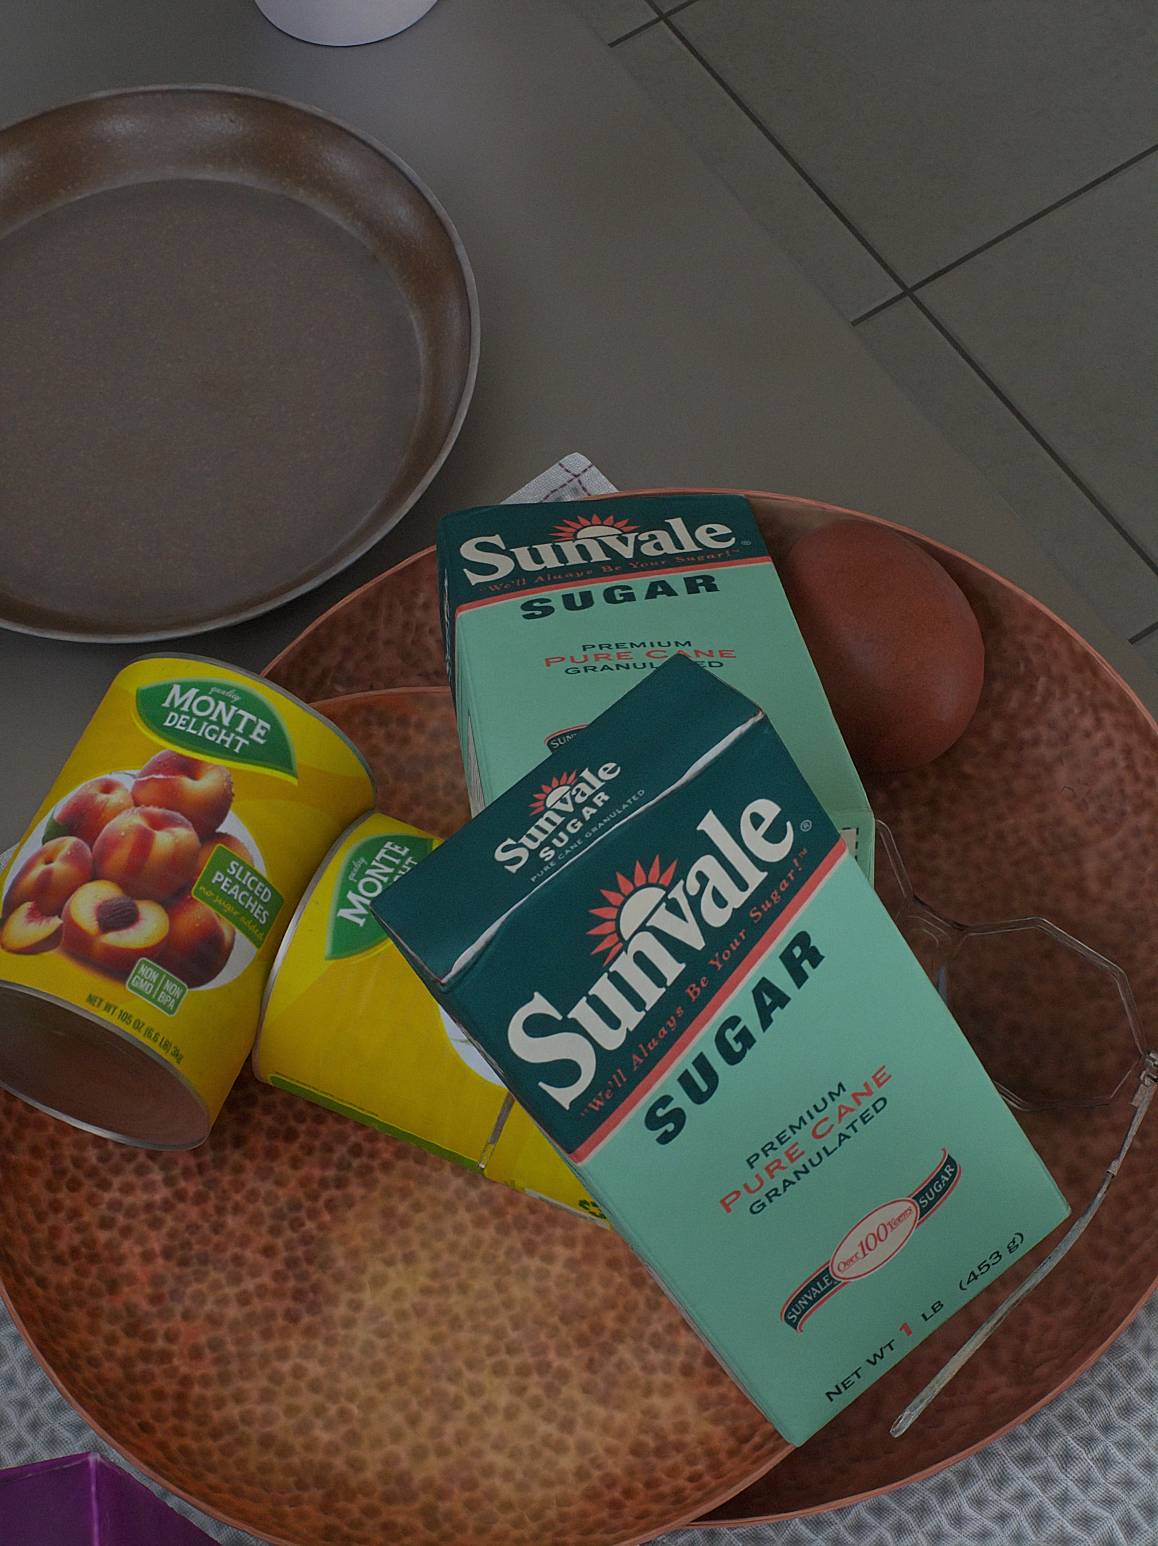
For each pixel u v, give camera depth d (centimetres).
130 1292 67.8
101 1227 68.7
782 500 78.2
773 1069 59.3
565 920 55.7
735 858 57.2
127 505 82.2
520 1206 69.9
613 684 66.9
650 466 82.4
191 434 83.3
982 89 189.2
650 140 88.0
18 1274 66.4
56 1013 62.7
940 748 73.6
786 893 58.0
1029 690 77.0
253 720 66.5
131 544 81.6
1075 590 79.6
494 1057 56.4
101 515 82.1
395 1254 68.9
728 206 86.6
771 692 66.9
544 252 86.3
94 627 79.7
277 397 83.7
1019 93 188.9
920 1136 61.9
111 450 83.2
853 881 58.7
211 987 64.0
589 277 85.7
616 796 56.1
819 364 83.7
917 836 75.8
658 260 85.8
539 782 57.9
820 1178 60.9
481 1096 64.8
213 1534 68.5
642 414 83.3
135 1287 67.9
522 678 67.5
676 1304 62.6
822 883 58.3
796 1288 61.9
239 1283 68.2
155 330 85.1
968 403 177.6
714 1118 59.1
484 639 69.4
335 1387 67.0
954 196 185.2
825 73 190.7
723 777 56.3
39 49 91.3
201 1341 67.3
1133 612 169.8
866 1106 60.8
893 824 76.0
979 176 185.9
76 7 92.1
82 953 62.7
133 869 64.0
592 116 88.6
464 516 75.7
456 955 55.2
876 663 72.1
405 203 84.8
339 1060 65.8
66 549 81.7
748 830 57.1
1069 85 188.9
